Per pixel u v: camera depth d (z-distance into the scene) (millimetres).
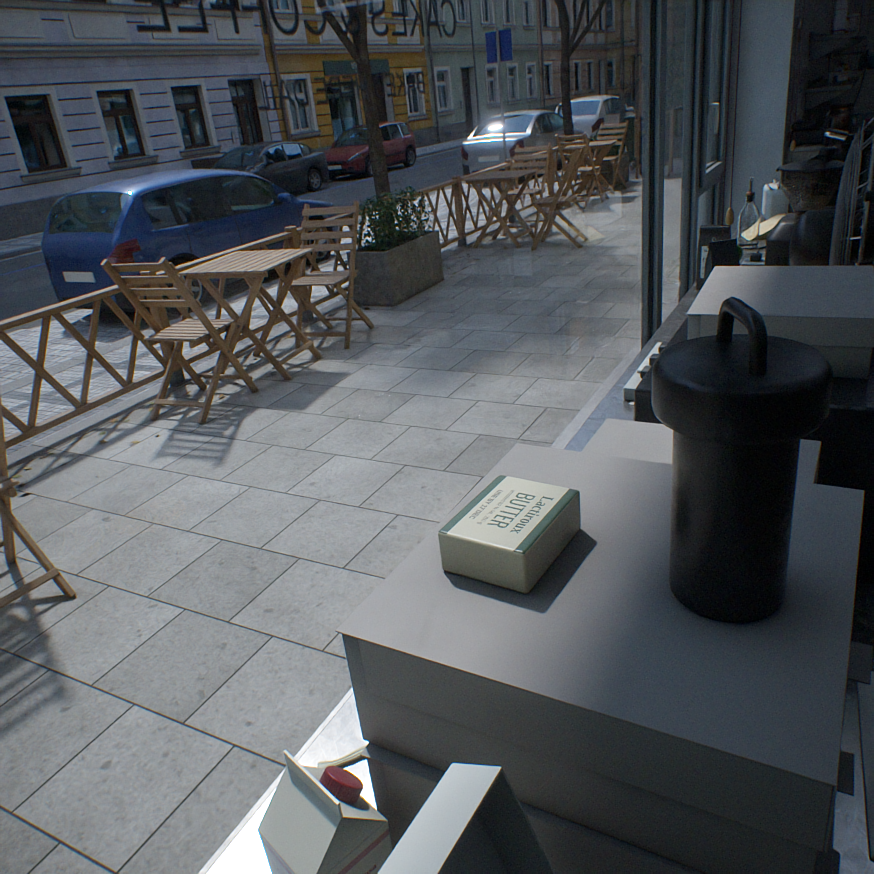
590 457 722
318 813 517
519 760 488
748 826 415
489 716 480
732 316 461
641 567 553
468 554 551
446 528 562
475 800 413
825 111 6253
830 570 526
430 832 405
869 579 1024
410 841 405
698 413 423
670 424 444
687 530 477
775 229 2004
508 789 432
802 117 4896
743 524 453
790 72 3930
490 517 570
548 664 471
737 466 438
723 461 440
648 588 529
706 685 441
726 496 448
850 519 580
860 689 835
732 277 1240
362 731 565
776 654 457
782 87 3930
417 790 544
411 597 549
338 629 525
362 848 525
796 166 1935
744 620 481
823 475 995
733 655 460
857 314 1000
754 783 396
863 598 977
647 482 666
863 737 777
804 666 446
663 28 2781
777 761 388
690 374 430
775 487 444
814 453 903
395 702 529
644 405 1076
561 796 482
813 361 428
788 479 448
